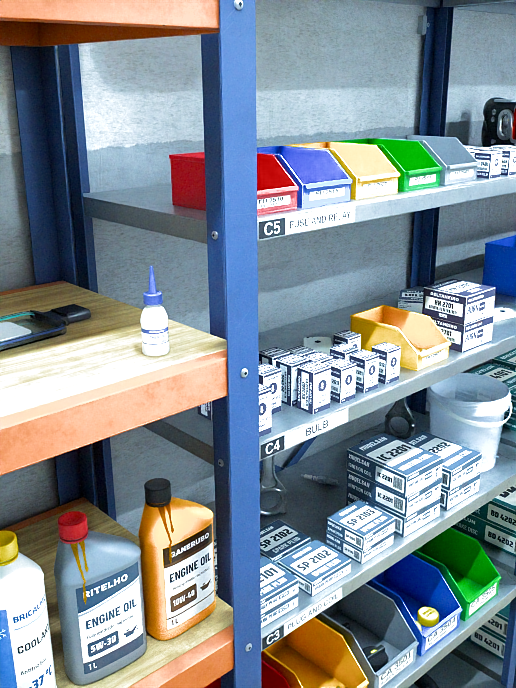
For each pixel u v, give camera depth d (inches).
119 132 51.97
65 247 49.50
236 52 32.15
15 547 34.07
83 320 42.09
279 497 66.45
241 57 32.39
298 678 65.10
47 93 46.68
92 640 37.89
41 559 48.80
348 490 64.09
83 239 50.13
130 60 51.23
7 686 34.79
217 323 41.35
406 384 54.36
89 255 51.95
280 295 66.55
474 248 86.23
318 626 65.05
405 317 60.64
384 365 53.26
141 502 61.33
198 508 41.38
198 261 59.38
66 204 48.09
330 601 54.36
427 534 61.69
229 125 32.82
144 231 55.29
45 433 30.41
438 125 73.21
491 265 75.92
